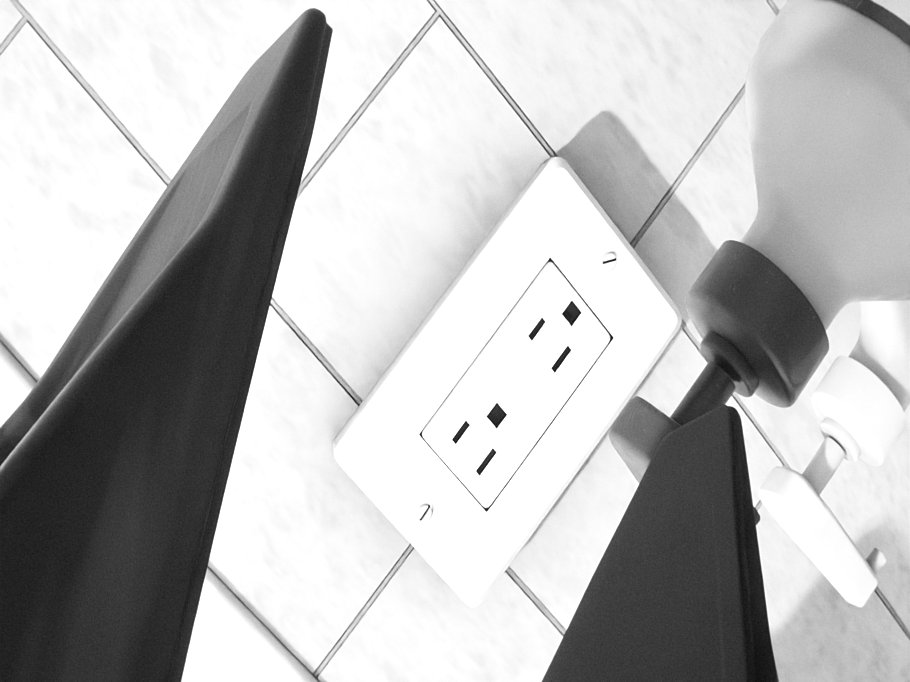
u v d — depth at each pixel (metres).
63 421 0.078
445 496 0.389
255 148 0.102
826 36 0.246
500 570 0.397
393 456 0.384
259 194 0.100
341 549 0.401
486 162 0.403
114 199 0.371
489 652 0.419
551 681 0.159
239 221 0.097
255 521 0.392
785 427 0.444
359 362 0.397
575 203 0.393
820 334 0.252
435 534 0.390
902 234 0.245
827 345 0.256
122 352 0.084
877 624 0.465
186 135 0.375
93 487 0.079
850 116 0.241
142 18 0.368
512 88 0.403
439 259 0.402
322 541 0.399
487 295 0.387
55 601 0.073
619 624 0.153
